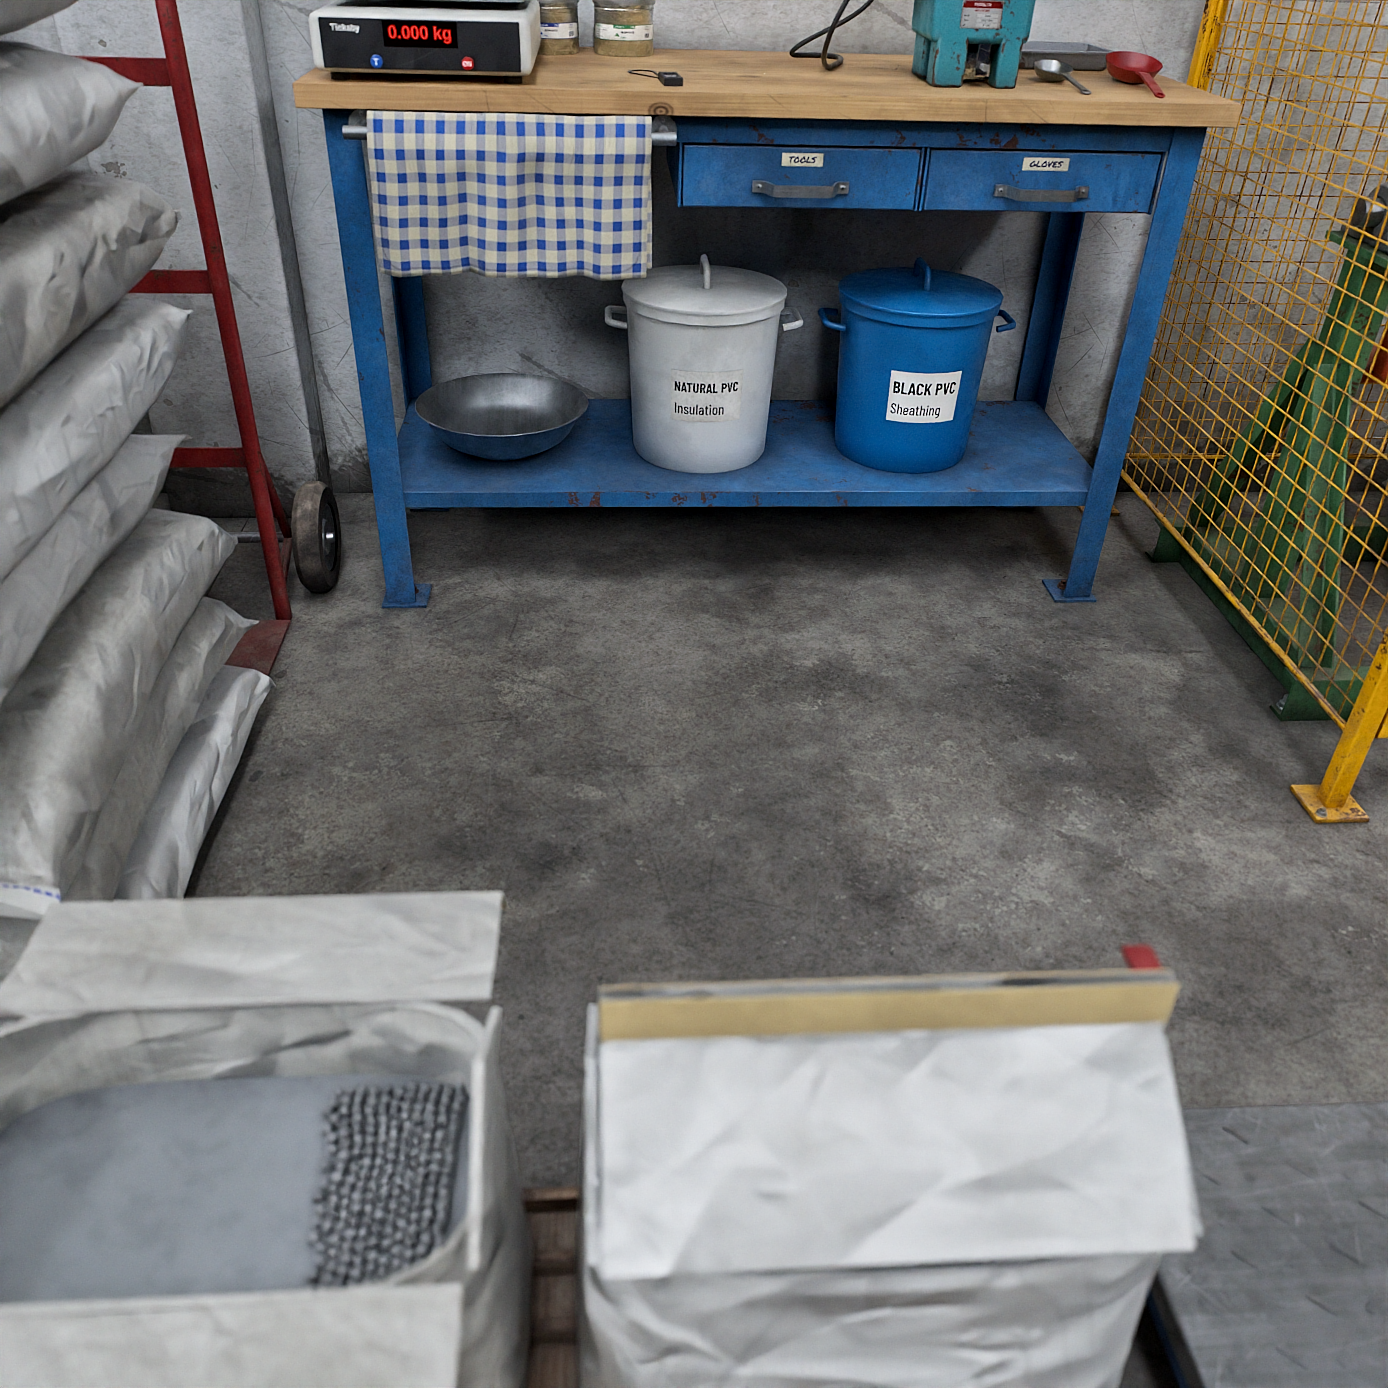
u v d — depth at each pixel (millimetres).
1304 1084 1339
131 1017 778
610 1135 651
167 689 1467
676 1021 659
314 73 1718
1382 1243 1064
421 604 2142
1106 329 2432
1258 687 2008
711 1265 637
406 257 1715
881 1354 685
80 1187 749
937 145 1773
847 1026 671
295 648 2021
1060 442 2298
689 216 2254
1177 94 1799
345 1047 808
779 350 2412
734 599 2201
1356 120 2235
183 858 1481
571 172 1672
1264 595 2097
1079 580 2214
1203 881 1609
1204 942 1516
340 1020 793
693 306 1956
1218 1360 975
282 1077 821
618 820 1678
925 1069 675
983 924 1530
